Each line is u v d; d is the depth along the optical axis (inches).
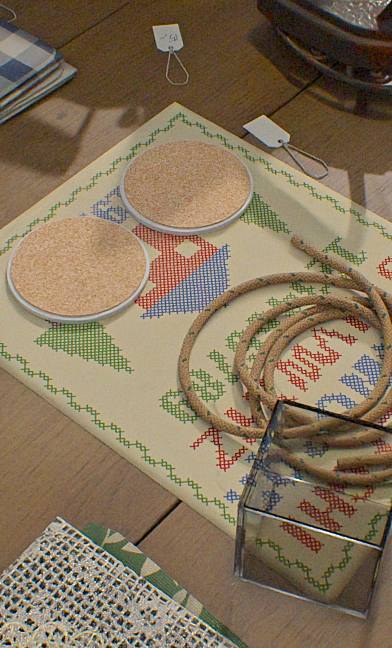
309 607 27.36
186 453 30.03
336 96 39.15
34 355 32.01
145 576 26.96
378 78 38.07
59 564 26.77
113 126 38.06
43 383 31.40
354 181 36.54
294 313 33.07
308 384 31.48
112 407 30.93
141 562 27.16
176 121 38.23
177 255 34.44
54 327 32.64
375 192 36.24
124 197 35.69
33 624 25.51
